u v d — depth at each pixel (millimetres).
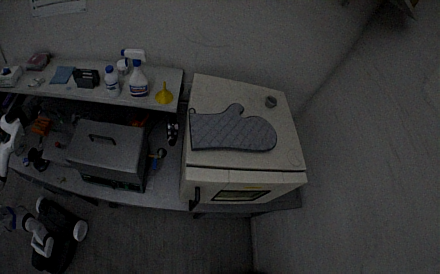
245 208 891
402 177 418
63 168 684
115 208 1354
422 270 170
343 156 764
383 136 542
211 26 688
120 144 627
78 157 535
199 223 1528
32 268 589
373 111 606
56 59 664
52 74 608
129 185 709
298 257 900
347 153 740
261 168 514
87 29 597
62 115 833
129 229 1296
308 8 598
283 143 591
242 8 622
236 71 901
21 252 601
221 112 567
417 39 336
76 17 528
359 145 672
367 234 508
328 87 919
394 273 289
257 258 1378
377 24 537
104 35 647
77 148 551
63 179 655
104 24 602
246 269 1365
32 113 471
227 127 525
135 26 645
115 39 678
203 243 1427
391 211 429
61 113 836
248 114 619
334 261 628
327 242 723
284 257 1033
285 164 544
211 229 1525
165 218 1463
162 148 946
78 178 696
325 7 580
